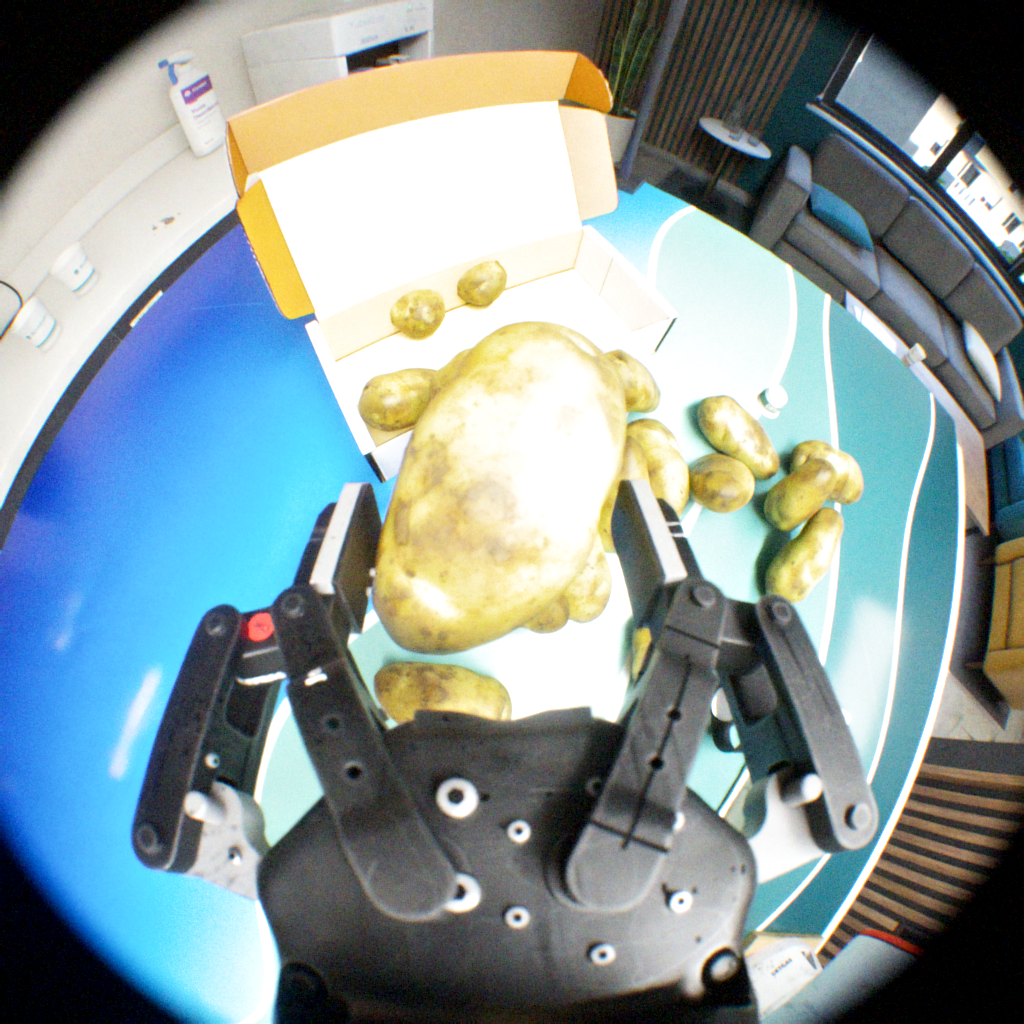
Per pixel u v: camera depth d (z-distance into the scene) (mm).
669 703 60
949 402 1115
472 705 270
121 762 254
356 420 301
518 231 358
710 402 360
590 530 105
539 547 99
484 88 238
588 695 321
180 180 473
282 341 392
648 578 94
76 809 219
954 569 386
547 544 100
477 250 354
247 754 68
